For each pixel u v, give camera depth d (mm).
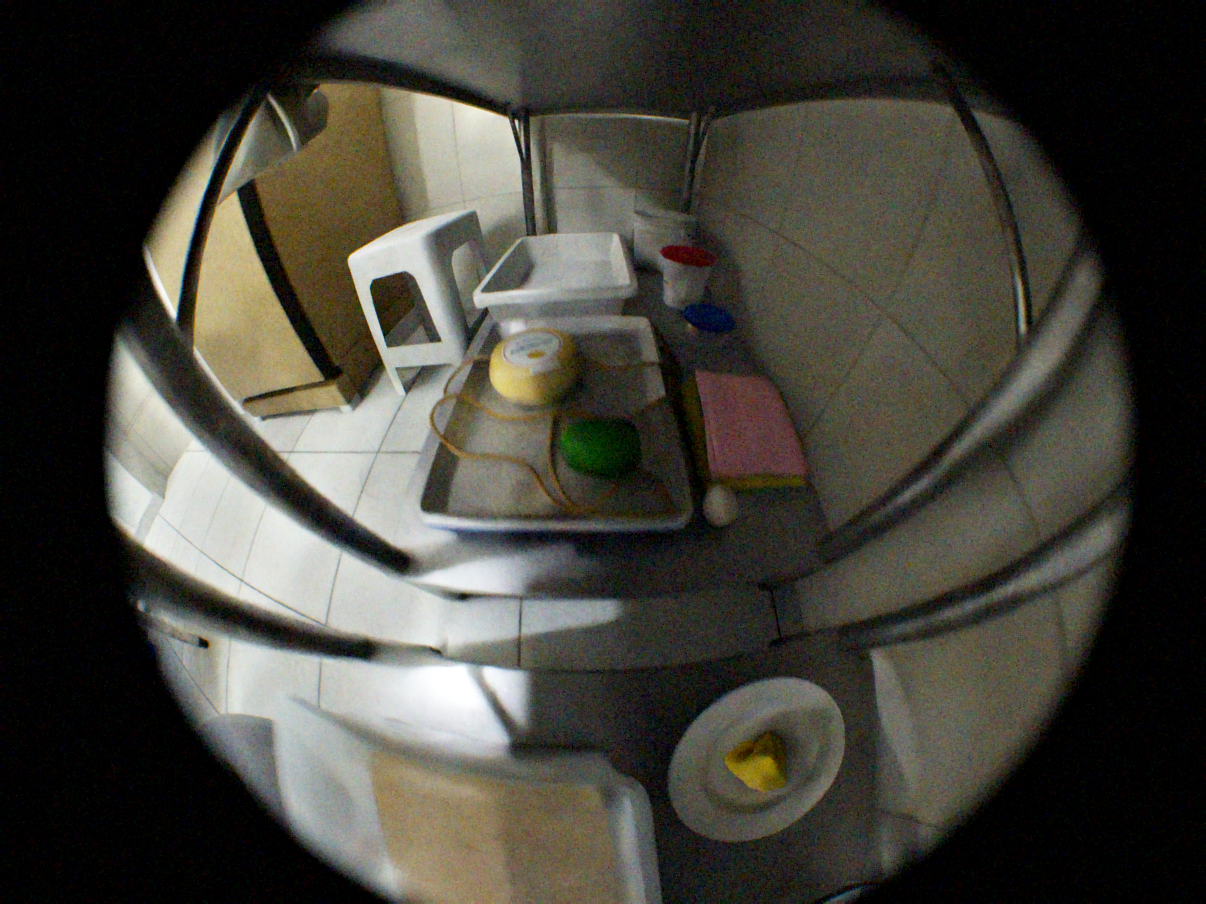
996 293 107
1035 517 83
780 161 382
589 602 458
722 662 245
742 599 462
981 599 92
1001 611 72
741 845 98
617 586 298
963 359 165
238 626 68
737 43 131
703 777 160
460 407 393
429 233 438
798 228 403
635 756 183
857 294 309
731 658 248
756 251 570
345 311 602
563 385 406
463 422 393
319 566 416
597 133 668
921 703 141
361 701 171
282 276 339
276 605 325
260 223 213
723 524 324
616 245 810
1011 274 66
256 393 525
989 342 130
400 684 199
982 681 81
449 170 691
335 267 514
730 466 370
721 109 473
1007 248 60
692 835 116
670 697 224
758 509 358
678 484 329
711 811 130
